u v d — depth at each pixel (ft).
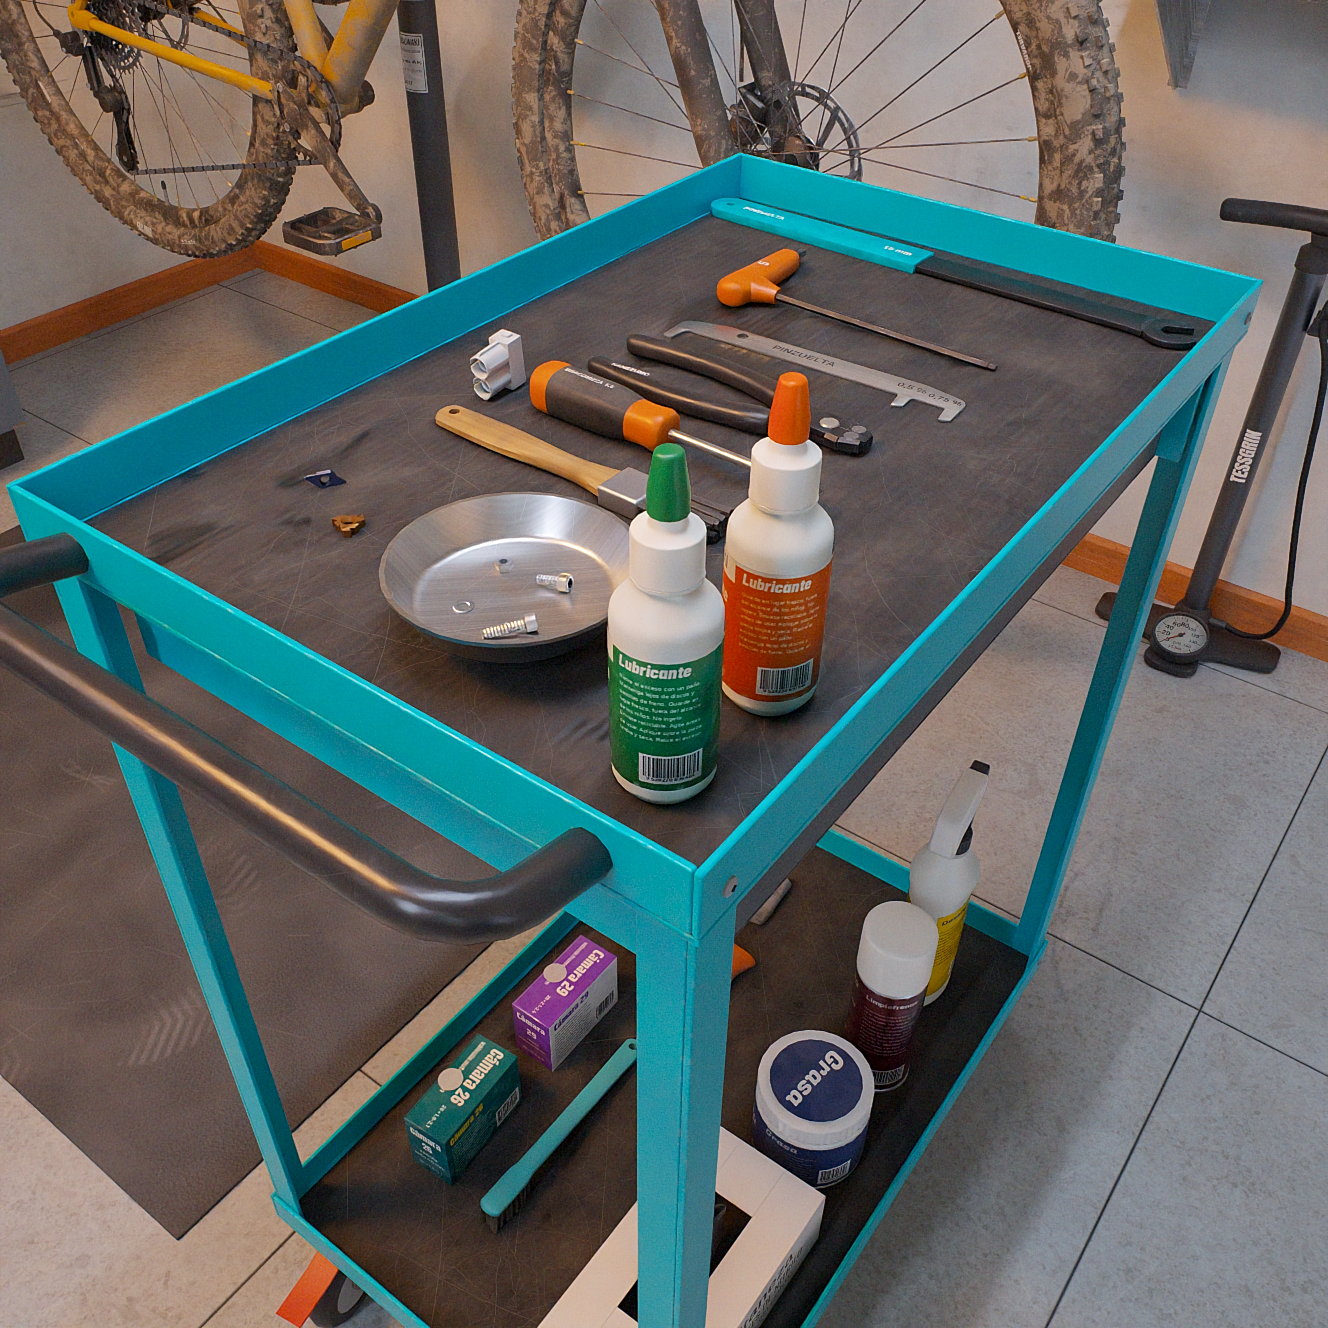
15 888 4.948
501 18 7.202
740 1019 4.053
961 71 5.803
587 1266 3.208
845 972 4.200
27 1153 4.114
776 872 1.868
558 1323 3.100
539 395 2.416
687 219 3.273
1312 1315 3.772
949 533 2.156
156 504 2.193
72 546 1.966
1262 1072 4.407
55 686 1.651
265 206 6.144
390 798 2.047
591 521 1.995
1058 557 2.536
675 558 1.419
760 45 4.382
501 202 7.928
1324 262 5.024
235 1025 2.900
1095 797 5.435
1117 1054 4.455
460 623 1.864
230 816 1.501
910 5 5.789
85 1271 3.824
